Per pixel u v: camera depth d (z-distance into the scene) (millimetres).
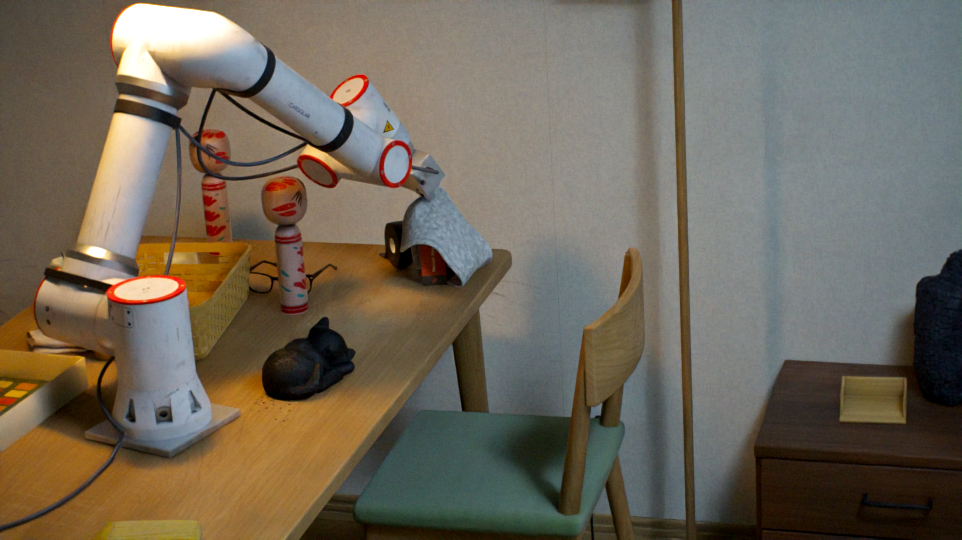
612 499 3562
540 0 3705
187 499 2730
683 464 3951
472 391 3665
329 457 2832
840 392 3530
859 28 3553
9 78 4087
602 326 3093
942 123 3569
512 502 3248
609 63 3709
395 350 3208
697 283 3810
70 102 4066
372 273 3571
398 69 3834
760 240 3744
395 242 3562
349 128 3125
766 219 3726
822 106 3621
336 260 3651
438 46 3794
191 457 2861
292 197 3310
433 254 3470
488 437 3494
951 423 3474
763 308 3789
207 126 3995
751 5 3595
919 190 3624
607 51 3702
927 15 3511
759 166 3694
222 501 2717
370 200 3948
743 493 3935
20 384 3150
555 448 3433
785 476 3444
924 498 3384
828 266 3723
